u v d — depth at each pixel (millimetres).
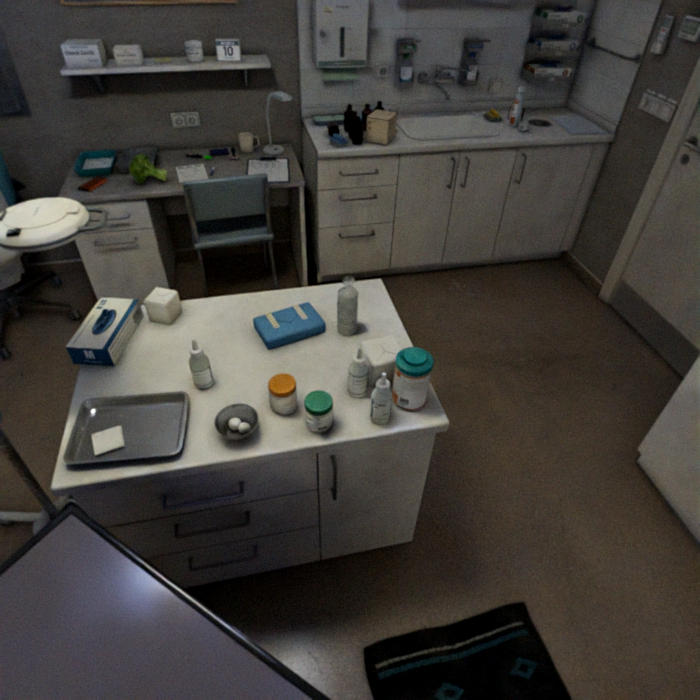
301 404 1379
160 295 1593
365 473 1457
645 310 2826
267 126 2839
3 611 725
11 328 2802
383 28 2721
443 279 3276
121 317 1533
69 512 842
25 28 2377
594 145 2910
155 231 2656
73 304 2980
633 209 2819
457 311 3024
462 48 2879
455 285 3228
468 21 2791
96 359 1455
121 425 1306
